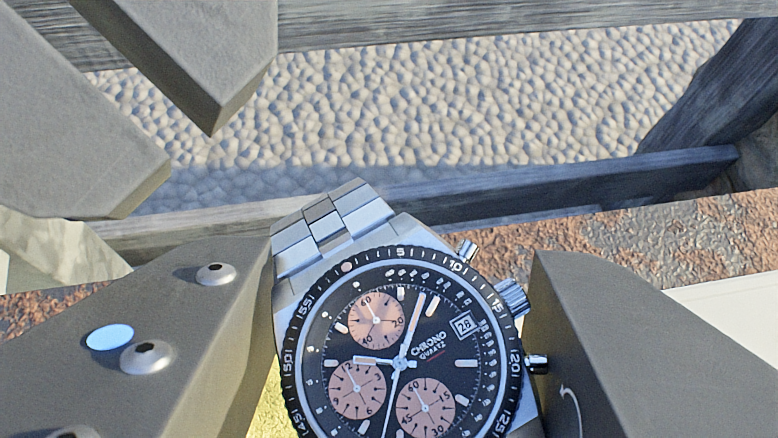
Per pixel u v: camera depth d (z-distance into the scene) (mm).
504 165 1085
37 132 58
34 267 390
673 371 67
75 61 376
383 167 1061
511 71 1192
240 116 1086
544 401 87
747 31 642
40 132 58
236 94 68
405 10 392
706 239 233
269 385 176
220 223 636
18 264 381
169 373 62
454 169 1072
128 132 62
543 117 1145
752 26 634
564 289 85
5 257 362
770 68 617
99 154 61
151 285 80
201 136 1059
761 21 620
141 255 671
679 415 60
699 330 76
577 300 82
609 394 62
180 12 64
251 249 93
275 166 1043
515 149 1104
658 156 725
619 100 1182
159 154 63
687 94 764
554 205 769
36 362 63
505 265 220
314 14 380
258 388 93
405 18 399
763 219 239
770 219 240
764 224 238
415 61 1183
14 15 57
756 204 243
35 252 386
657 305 82
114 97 1083
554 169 703
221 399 73
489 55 1208
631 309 81
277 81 1131
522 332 104
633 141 1137
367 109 1118
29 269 391
